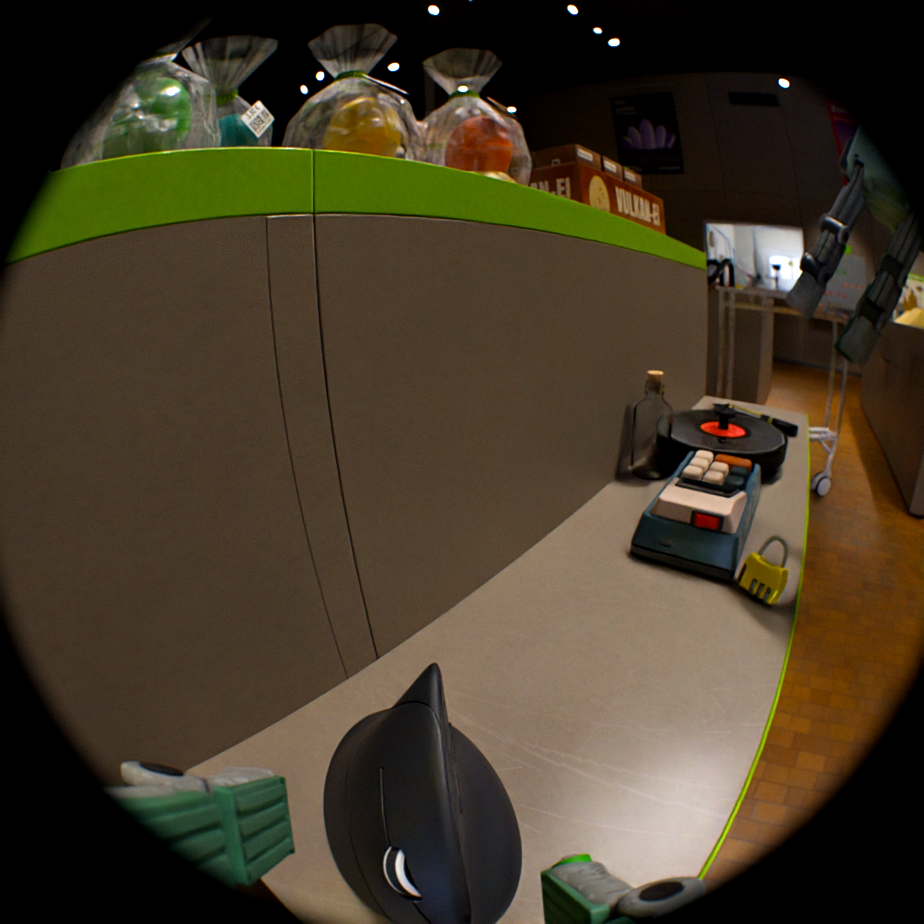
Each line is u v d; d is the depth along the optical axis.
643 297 0.432
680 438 0.430
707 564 0.272
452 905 0.075
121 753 0.111
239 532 0.160
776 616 0.221
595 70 5.135
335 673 0.207
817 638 0.954
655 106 5.190
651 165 5.672
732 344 1.694
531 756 0.164
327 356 0.179
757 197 4.821
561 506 0.358
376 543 0.217
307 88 4.321
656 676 0.200
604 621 0.248
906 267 0.156
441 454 0.242
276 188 0.143
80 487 0.107
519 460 0.300
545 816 0.133
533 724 0.182
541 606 0.268
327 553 0.195
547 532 0.348
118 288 0.107
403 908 0.080
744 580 0.248
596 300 0.350
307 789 0.144
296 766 0.155
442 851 0.085
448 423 0.242
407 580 0.238
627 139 5.732
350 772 0.127
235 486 0.156
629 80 5.259
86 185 0.084
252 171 0.133
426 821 0.092
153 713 0.128
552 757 0.163
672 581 0.275
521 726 0.182
